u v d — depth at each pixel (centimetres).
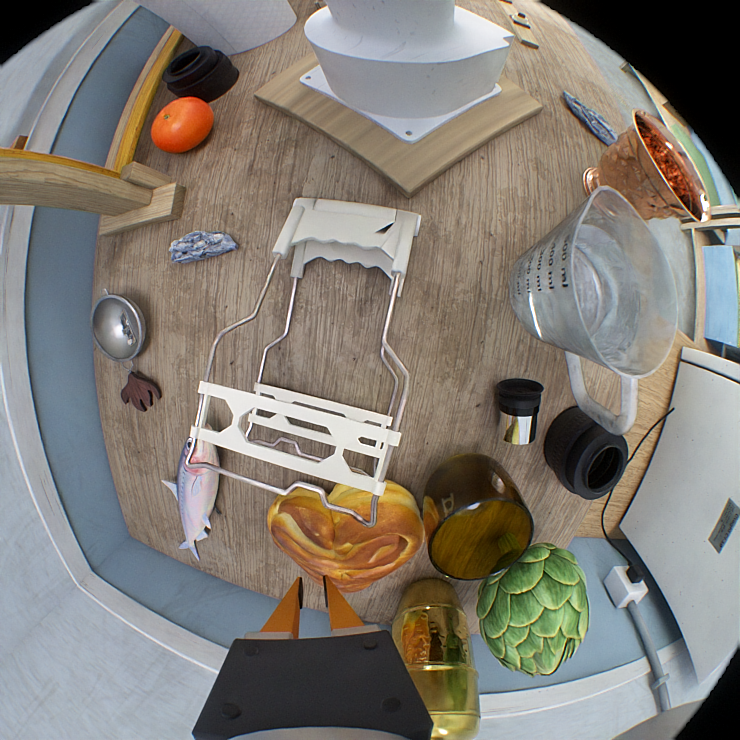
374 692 6.6
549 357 18.7
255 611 34.8
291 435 27.0
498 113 10.9
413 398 23.1
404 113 12.6
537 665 11.6
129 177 16.1
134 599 31.7
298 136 17.1
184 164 19.9
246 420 27.7
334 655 9.1
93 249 25.5
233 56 13.0
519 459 22.2
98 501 35.3
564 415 19.2
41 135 9.2
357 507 23.2
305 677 7.8
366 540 23.0
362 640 10.0
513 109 10.1
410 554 23.6
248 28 8.6
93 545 34.1
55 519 26.8
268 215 20.6
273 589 36.0
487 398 21.4
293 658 9.0
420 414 23.3
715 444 16.2
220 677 7.5
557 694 17.6
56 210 17.7
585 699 14.7
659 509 30.8
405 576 29.7
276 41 11.5
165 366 28.1
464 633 20.7
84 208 16.8
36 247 17.6
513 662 12.9
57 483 27.7
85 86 8.7
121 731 13.6
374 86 10.1
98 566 34.8
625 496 42.7
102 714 14.6
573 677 19.3
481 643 29.8
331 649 9.5
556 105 8.3
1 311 16.0
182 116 14.0
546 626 12.4
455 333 20.4
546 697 18.0
